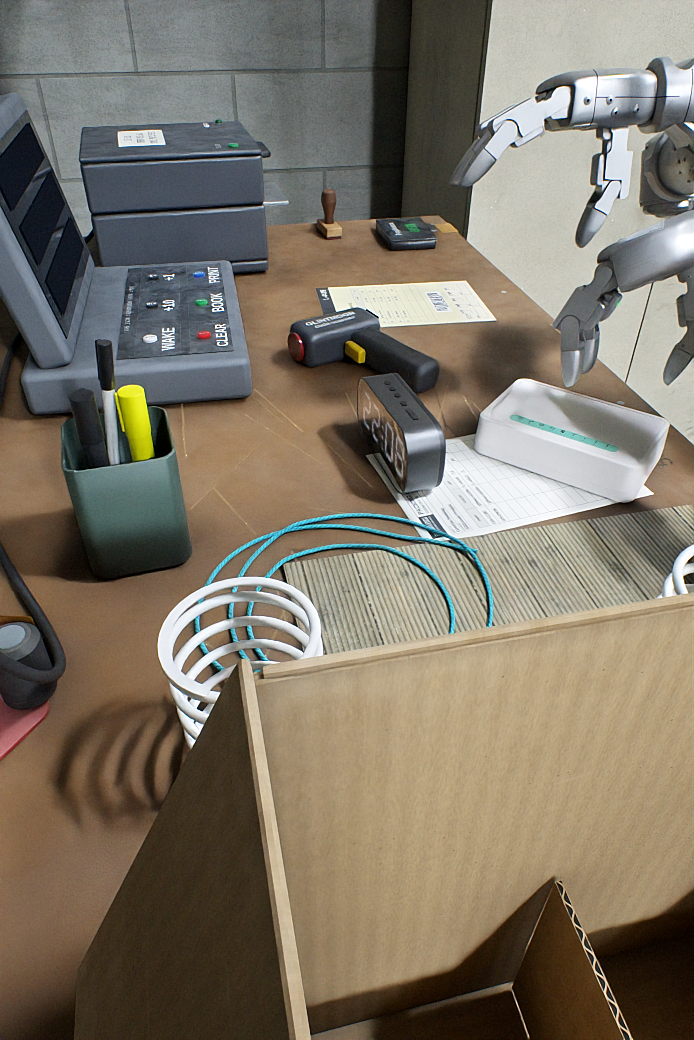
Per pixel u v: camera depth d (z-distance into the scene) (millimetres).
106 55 1505
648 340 1683
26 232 658
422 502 616
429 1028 313
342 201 1792
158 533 523
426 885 243
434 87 1491
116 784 407
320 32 1565
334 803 199
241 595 389
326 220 1169
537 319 923
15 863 372
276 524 591
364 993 292
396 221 1189
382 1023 314
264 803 131
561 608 514
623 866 272
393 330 893
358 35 1585
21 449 676
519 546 567
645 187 733
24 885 363
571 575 541
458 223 1462
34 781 408
